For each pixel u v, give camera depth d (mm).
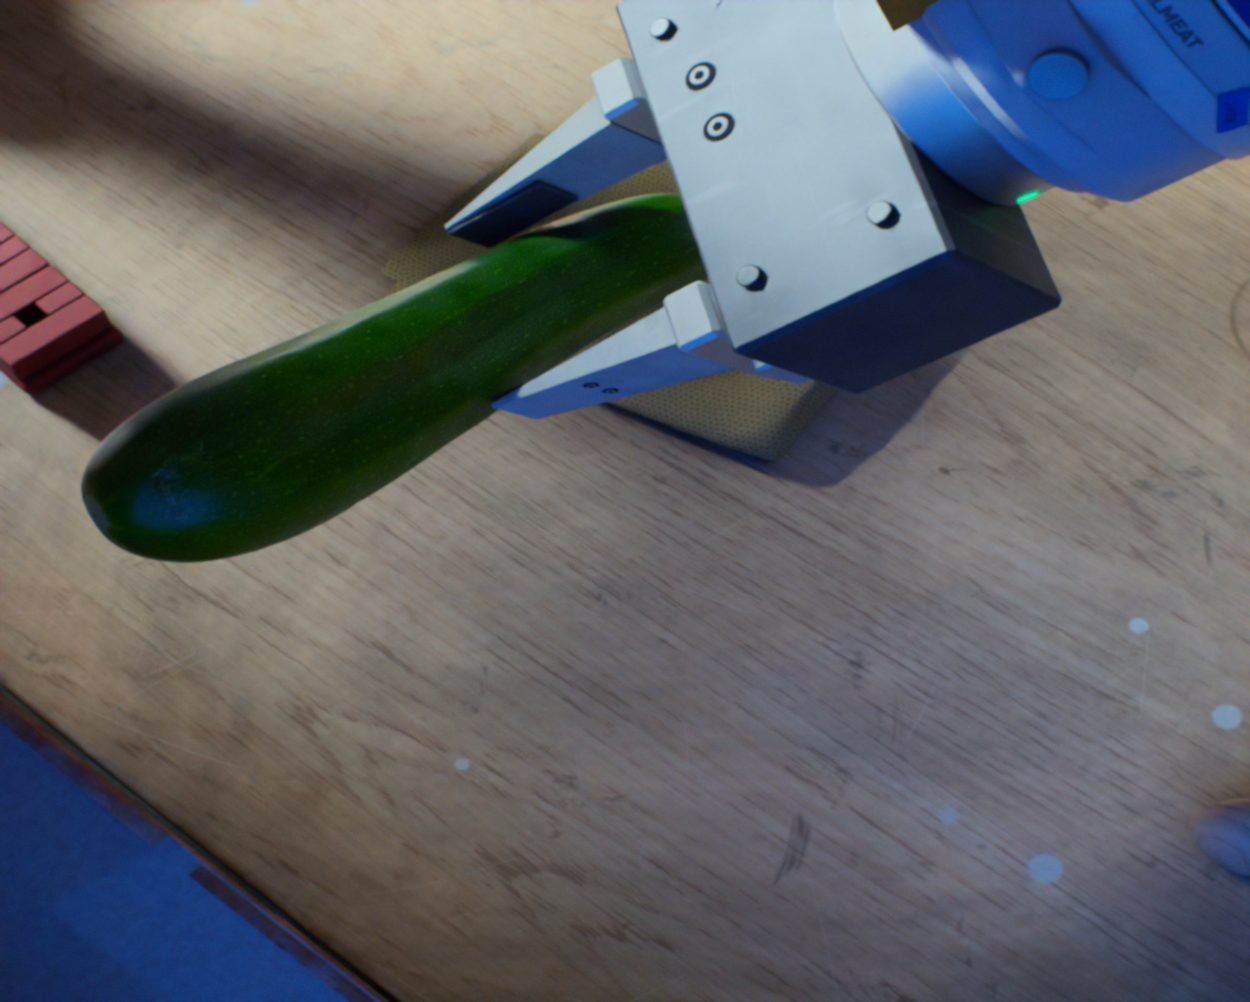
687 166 429
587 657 598
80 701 584
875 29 389
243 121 682
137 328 643
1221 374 653
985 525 624
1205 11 346
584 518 619
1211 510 630
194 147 676
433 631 599
